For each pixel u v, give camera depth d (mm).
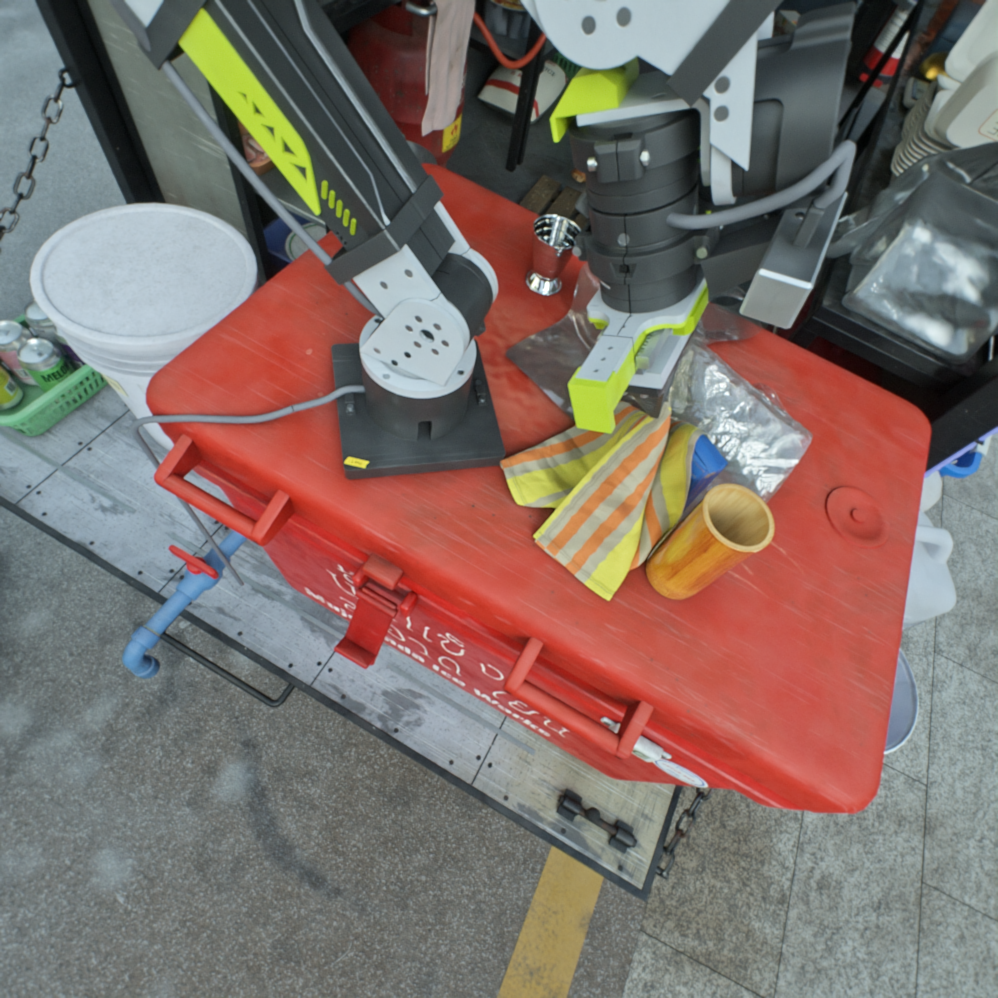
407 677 956
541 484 504
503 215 689
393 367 443
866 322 749
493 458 501
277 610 971
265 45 281
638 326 315
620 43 220
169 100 1011
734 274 293
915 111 949
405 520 476
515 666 464
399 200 352
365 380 460
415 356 416
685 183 273
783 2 1934
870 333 749
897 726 1098
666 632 469
